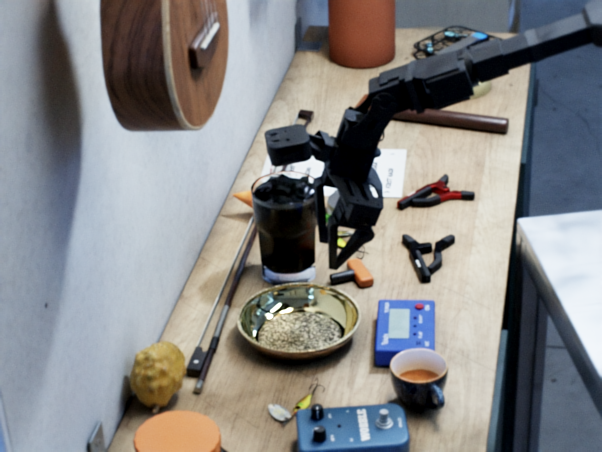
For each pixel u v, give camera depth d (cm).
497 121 214.3
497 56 149.6
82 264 141.8
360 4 232.2
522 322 189.3
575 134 401.6
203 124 131.1
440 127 218.0
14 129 121.5
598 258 175.9
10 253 122.5
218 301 177.1
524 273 185.2
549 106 418.2
